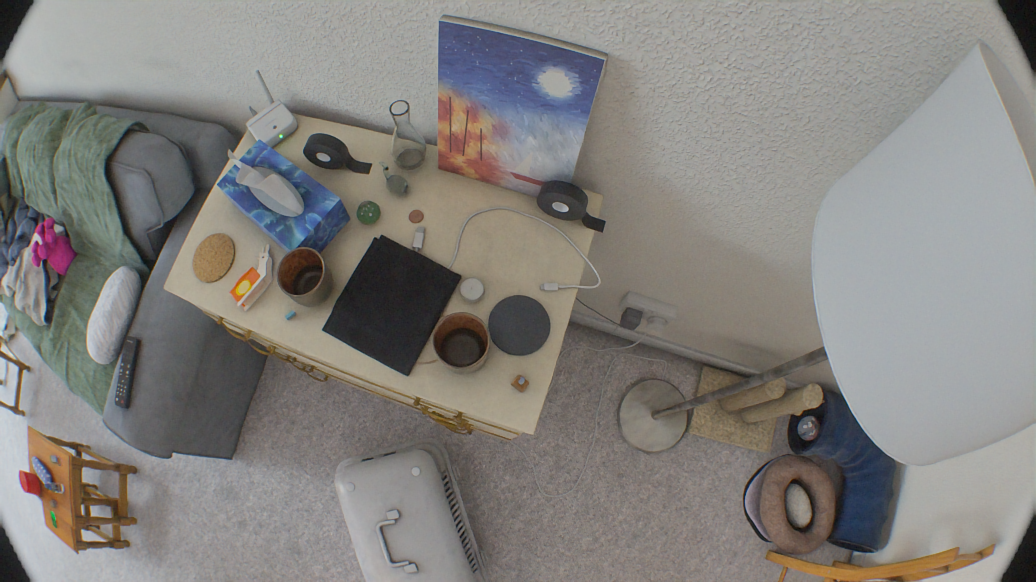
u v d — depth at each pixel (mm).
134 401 904
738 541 1424
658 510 1459
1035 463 508
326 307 797
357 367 768
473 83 701
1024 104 230
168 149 910
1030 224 159
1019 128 272
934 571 745
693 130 695
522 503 1452
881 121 506
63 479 912
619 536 1427
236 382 1368
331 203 779
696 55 561
